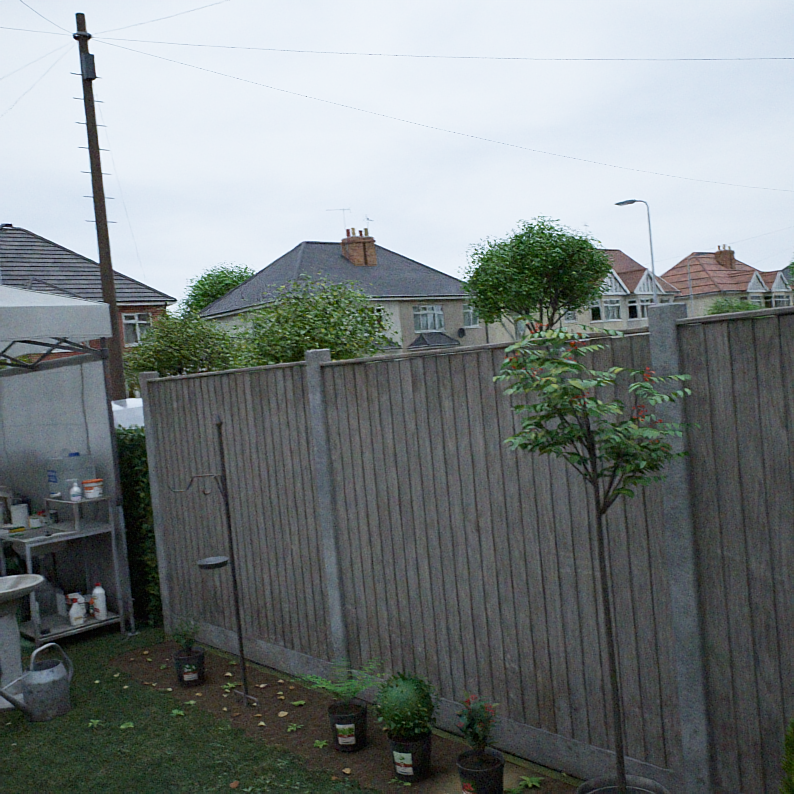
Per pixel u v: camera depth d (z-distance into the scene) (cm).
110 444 622.9
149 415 603.0
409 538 413.4
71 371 669.8
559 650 350.9
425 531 404.1
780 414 274.9
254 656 531.4
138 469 626.6
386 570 428.7
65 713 472.7
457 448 384.3
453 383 382.5
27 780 393.3
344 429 443.3
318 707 449.6
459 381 379.2
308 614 483.1
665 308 299.1
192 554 578.1
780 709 283.6
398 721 354.5
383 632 434.7
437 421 391.7
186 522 580.7
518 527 361.2
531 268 3325.6
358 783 363.4
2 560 618.7
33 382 732.5
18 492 787.8
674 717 313.8
